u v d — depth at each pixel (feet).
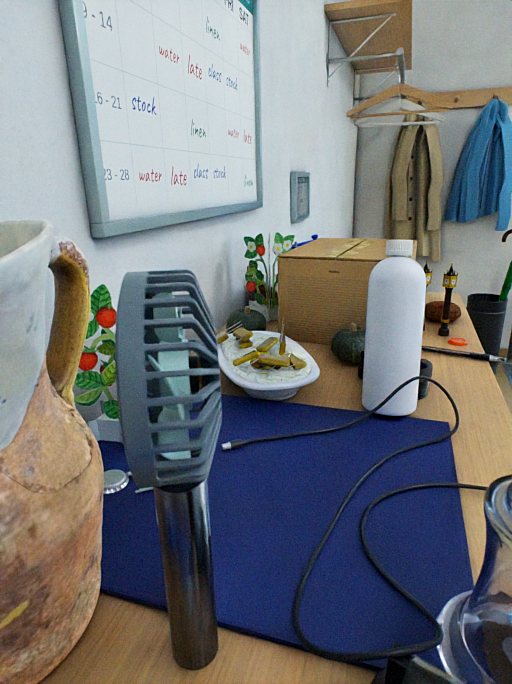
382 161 9.388
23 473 0.731
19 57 1.340
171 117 2.149
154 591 1.010
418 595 0.985
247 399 1.896
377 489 1.325
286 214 4.434
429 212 8.940
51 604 0.785
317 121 5.471
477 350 2.413
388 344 1.649
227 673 0.853
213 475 1.407
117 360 0.541
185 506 0.735
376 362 1.684
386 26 5.882
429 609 0.953
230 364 2.014
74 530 0.791
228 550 1.118
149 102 1.963
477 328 8.982
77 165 1.609
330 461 1.463
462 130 8.783
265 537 1.156
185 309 0.817
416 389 1.704
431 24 8.393
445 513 1.224
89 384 1.537
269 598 0.987
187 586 0.789
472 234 9.316
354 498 1.290
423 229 9.215
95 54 1.613
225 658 0.880
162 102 2.063
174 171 2.219
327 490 1.326
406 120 8.723
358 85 8.899
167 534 0.757
